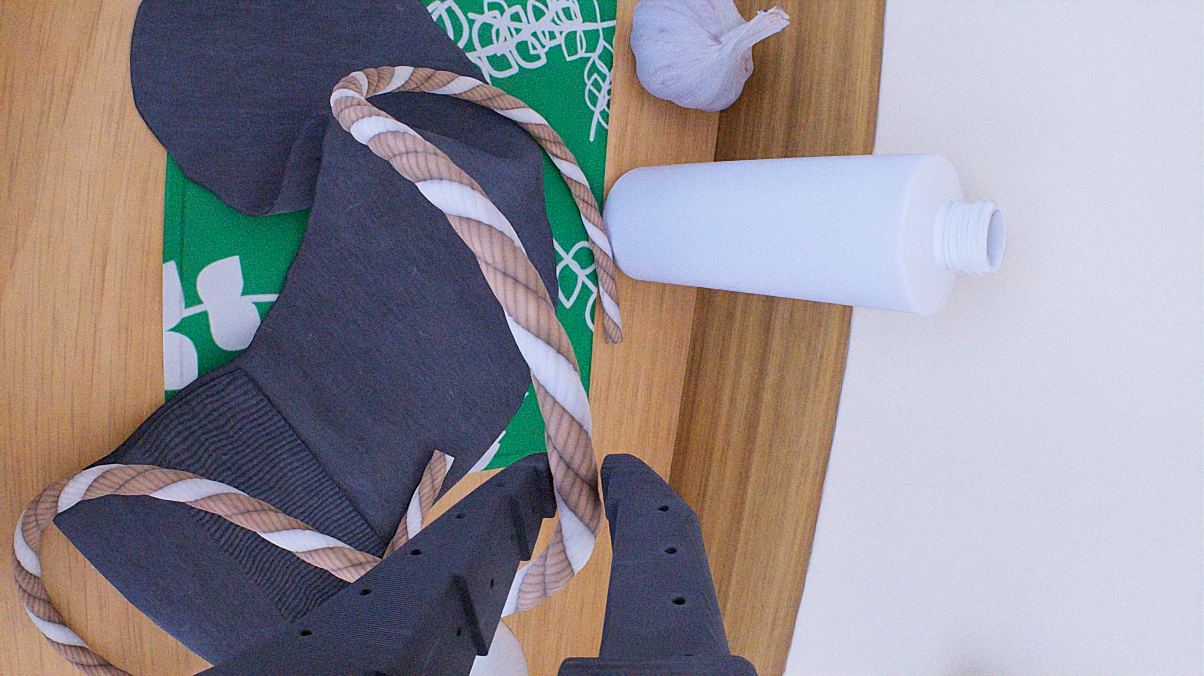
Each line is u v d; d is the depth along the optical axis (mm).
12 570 163
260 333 202
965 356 252
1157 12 192
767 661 292
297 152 195
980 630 237
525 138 254
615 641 73
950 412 256
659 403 334
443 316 244
